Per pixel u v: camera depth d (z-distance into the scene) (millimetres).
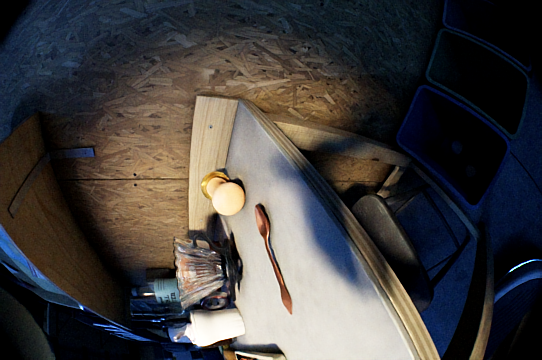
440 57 257
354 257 90
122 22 140
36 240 146
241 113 271
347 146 362
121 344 1653
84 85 174
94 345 962
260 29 224
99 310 323
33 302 612
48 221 195
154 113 263
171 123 287
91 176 279
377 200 344
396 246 294
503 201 260
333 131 340
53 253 194
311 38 252
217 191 229
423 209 652
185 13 172
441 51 243
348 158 498
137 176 326
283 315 156
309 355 112
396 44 280
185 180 375
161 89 242
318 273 116
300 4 202
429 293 205
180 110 278
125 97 224
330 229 109
